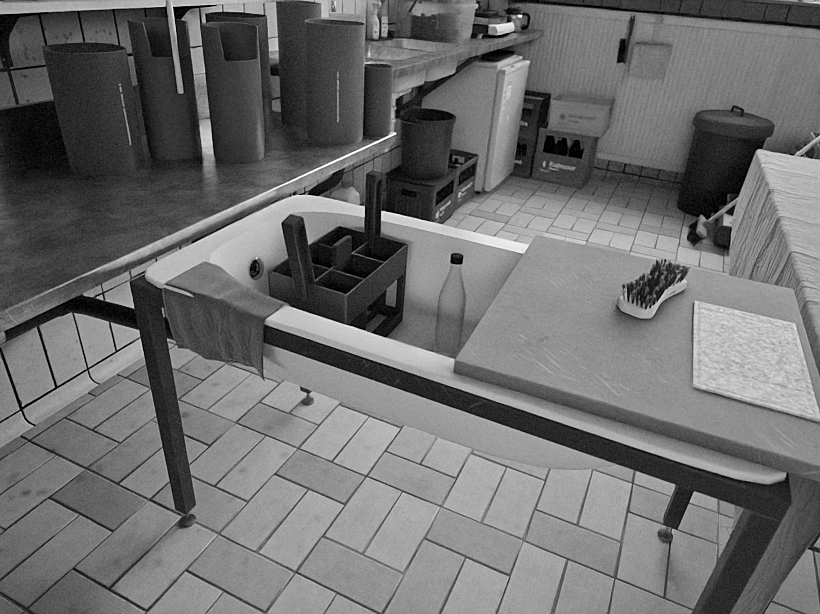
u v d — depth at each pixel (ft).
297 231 3.883
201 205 4.988
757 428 2.932
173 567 4.985
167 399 4.600
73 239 4.280
